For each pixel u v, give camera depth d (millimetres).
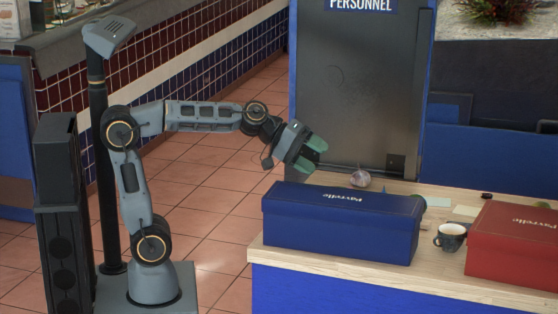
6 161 4258
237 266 3926
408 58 2297
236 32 6055
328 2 2313
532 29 3365
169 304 2327
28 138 4150
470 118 3248
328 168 2535
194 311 2295
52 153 2055
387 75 2344
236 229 4264
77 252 2173
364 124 2443
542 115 3133
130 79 4799
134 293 2328
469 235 1889
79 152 2221
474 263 1918
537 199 2282
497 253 1880
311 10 2345
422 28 2225
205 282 3808
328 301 2093
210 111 2124
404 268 1983
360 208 1978
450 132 3242
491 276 1912
